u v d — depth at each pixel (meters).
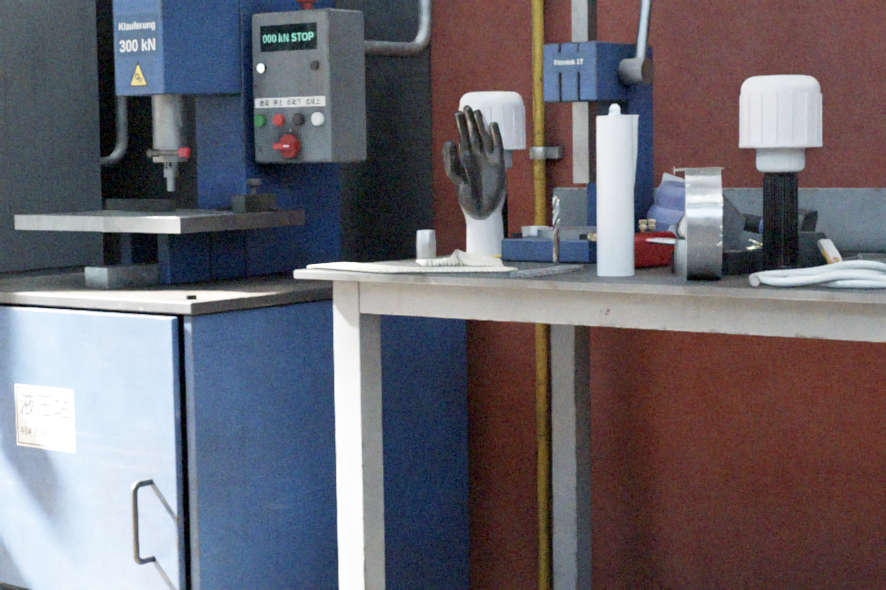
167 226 2.894
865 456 2.970
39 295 2.927
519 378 3.374
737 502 3.119
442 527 3.263
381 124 3.526
